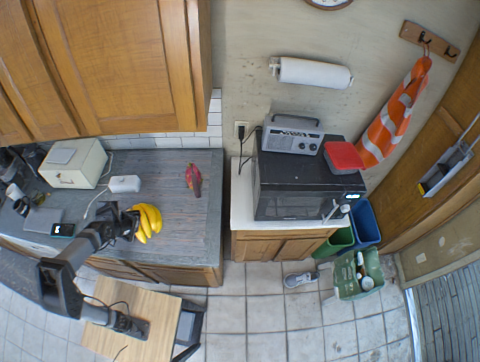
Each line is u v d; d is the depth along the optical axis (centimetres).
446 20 45.6
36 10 27.2
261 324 138.1
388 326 129.1
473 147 61.6
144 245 80.9
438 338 111.3
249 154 121.4
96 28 36.0
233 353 124.0
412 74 62.1
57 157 85.1
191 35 42.4
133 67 46.6
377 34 60.9
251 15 60.9
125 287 68.3
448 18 44.4
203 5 45.0
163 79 50.6
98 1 30.6
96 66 44.5
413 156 107.8
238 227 96.3
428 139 93.5
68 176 85.7
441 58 60.9
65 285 31.3
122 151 112.5
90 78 47.1
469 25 41.9
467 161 65.1
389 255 169.7
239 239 115.9
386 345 118.9
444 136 80.7
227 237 181.0
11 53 32.9
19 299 119.3
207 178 102.7
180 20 37.5
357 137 108.5
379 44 64.2
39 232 78.1
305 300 149.1
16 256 143.7
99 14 33.3
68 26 33.4
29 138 60.9
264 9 58.9
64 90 49.6
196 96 57.1
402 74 73.3
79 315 34.0
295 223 98.2
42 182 92.0
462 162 66.0
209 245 83.0
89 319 38.2
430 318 125.8
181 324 115.8
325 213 92.3
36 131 58.7
